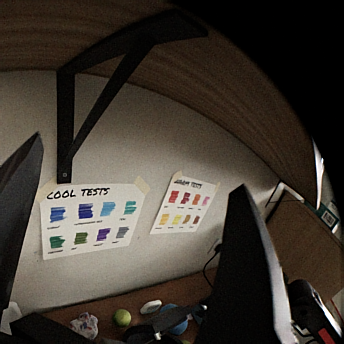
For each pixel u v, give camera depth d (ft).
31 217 0.936
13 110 0.496
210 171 0.780
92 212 0.974
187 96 0.315
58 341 0.173
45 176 0.762
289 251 1.002
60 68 0.345
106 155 0.708
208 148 0.638
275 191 0.894
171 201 0.977
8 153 0.641
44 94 0.459
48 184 0.794
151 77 0.277
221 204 1.050
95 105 0.316
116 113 0.536
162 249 1.417
